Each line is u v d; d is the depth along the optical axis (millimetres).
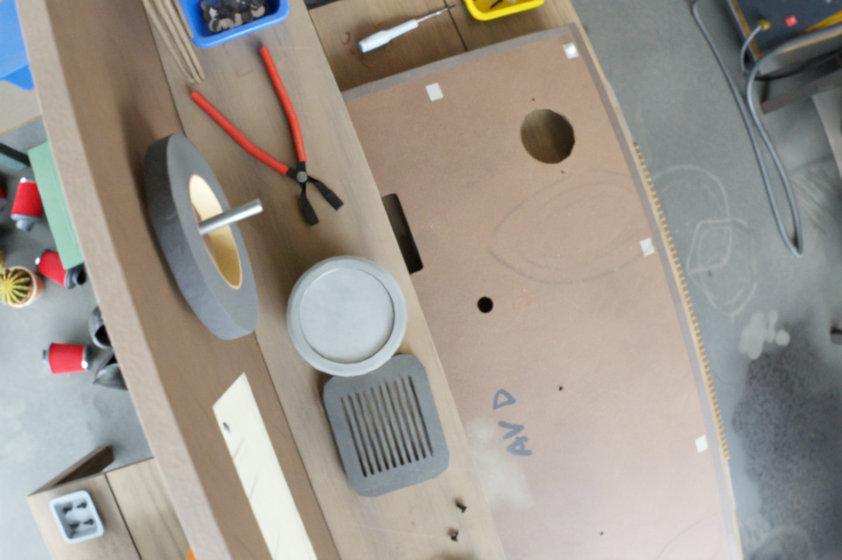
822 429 1654
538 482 817
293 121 631
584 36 884
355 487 618
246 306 387
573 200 831
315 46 644
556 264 828
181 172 349
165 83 625
